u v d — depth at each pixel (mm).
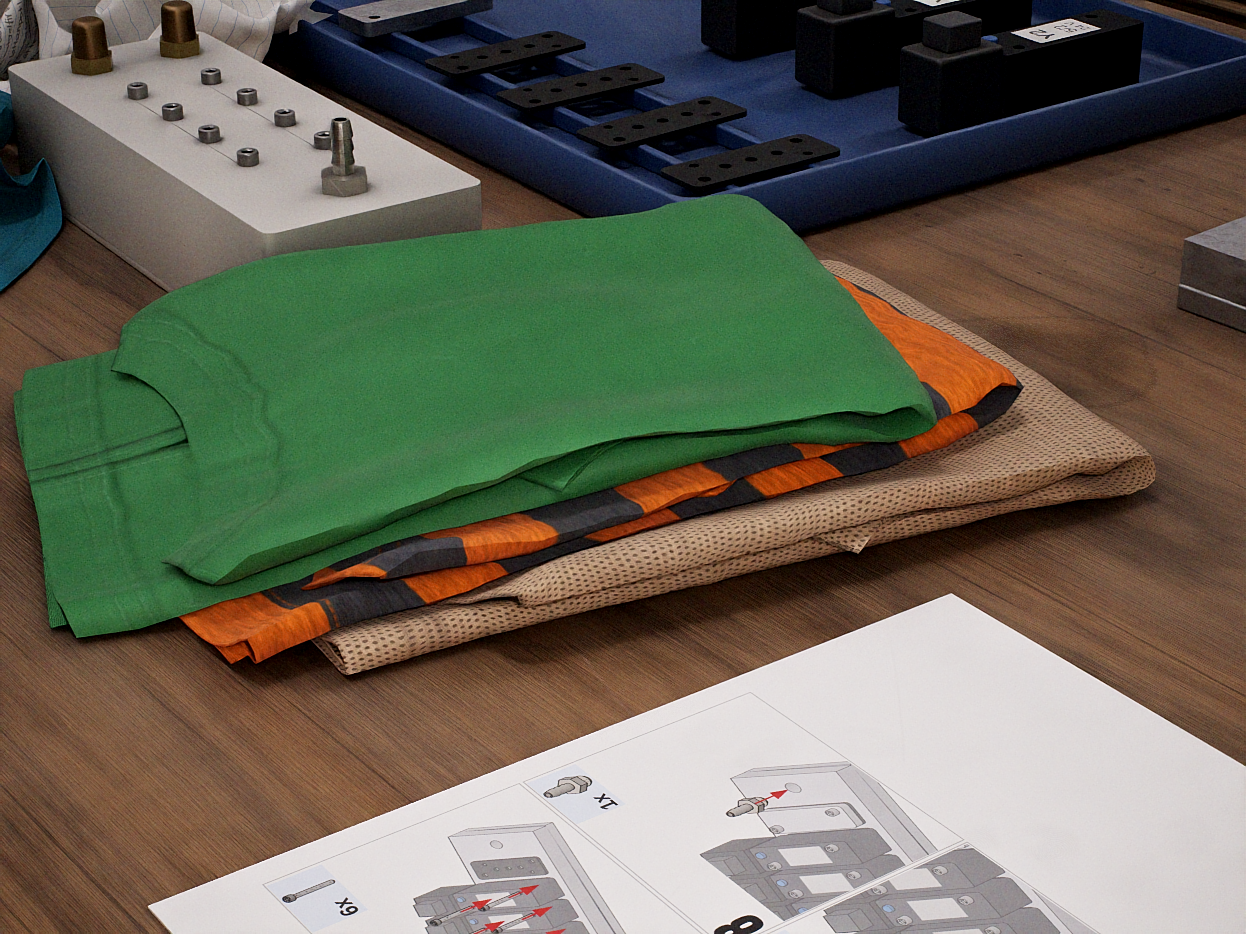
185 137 771
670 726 546
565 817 515
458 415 626
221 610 585
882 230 813
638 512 591
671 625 586
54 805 521
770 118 902
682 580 595
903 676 564
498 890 493
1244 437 674
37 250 798
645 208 792
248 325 682
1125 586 602
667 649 577
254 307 686
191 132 775
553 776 529
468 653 575
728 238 702
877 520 606
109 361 688
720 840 508
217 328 682
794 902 489
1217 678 564
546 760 534
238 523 589
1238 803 518
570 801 520
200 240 736
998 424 647
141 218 770
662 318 656
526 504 596
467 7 994
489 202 838
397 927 482
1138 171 862
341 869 500
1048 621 587
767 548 589
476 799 521
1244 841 506
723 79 943
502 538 577
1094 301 759
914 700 555
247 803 522
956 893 491
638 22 1010
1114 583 603
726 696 557
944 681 562
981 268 783
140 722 550
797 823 513
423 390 638
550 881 496
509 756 537
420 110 893
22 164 847
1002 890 492
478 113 861
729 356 636
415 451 608
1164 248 798
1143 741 540
